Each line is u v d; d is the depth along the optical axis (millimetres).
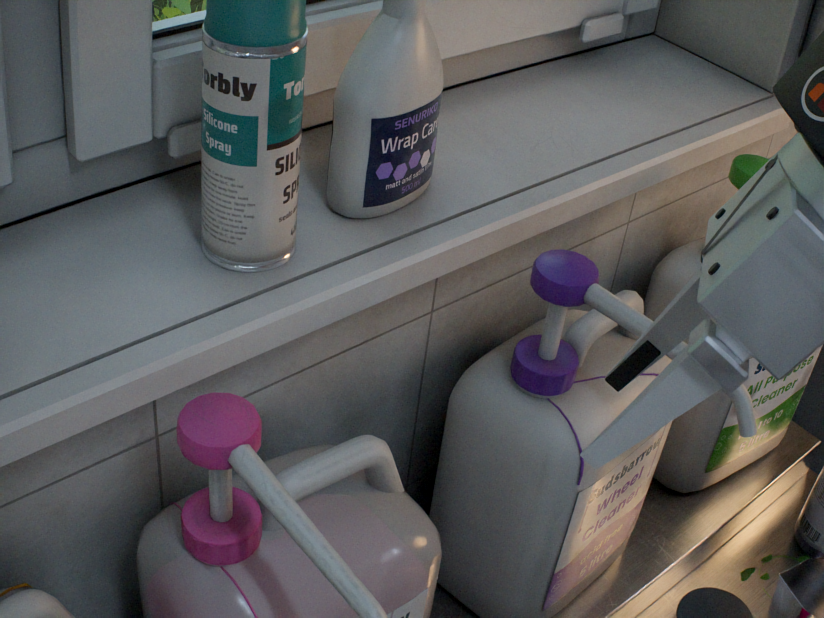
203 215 706
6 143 667
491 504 834
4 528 649
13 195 714
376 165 749
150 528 665
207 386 714
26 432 581
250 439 577
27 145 701
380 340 822
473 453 825
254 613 618
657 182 927
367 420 868
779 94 399
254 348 680
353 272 725
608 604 943
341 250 744
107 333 645
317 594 641
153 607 673
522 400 786
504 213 807
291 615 630
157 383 635
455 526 880
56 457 650
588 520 841
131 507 724
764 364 422
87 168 747
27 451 589
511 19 940
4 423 573
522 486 800
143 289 685
